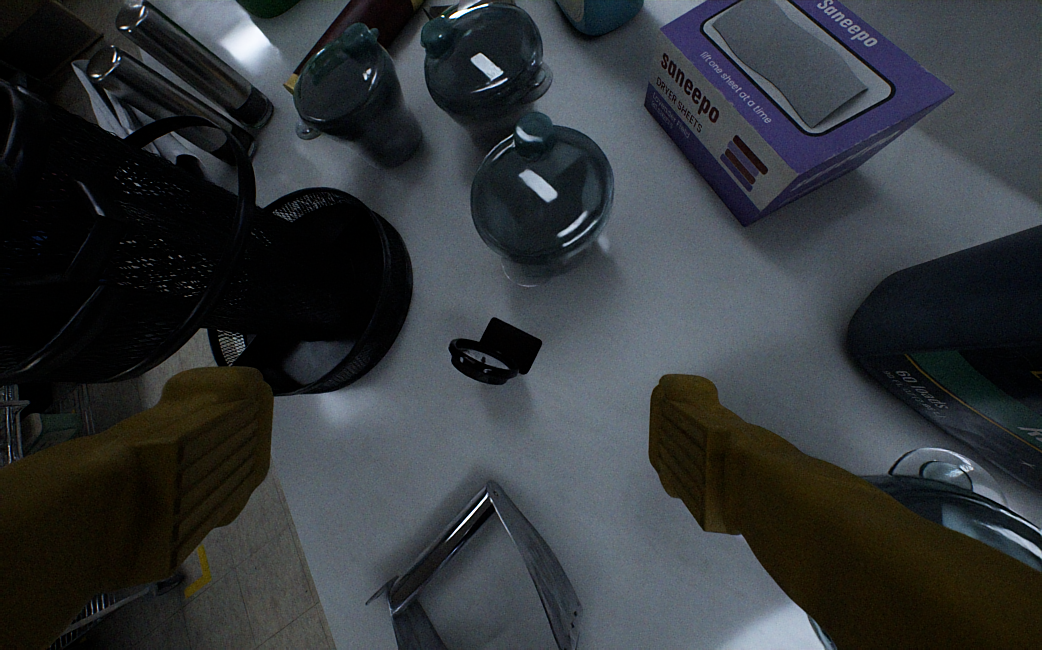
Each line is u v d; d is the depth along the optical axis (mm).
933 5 209
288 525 1166
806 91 188
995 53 199
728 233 253
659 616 210
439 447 268
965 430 176
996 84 203
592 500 234
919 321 165
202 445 56
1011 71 197
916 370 173
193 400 67
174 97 325
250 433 76
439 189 327
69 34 2320
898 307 180
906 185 232
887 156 240
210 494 60
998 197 218
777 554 52
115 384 1534
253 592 1141
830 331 223
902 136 240
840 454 208
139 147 217
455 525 231
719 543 212
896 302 184
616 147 292
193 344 1472
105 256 125
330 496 281
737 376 230
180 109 332
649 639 209
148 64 523
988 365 140
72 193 135
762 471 57
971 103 214
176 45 318
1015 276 131
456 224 313
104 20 2471
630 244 269
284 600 1108
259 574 1150
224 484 64
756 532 57
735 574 206
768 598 200
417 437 274
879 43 190
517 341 272
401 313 293
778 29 195
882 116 181
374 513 269
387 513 266
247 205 173
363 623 251
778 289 237
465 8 286
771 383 225
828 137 185
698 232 259
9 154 119
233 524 1219
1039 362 124
